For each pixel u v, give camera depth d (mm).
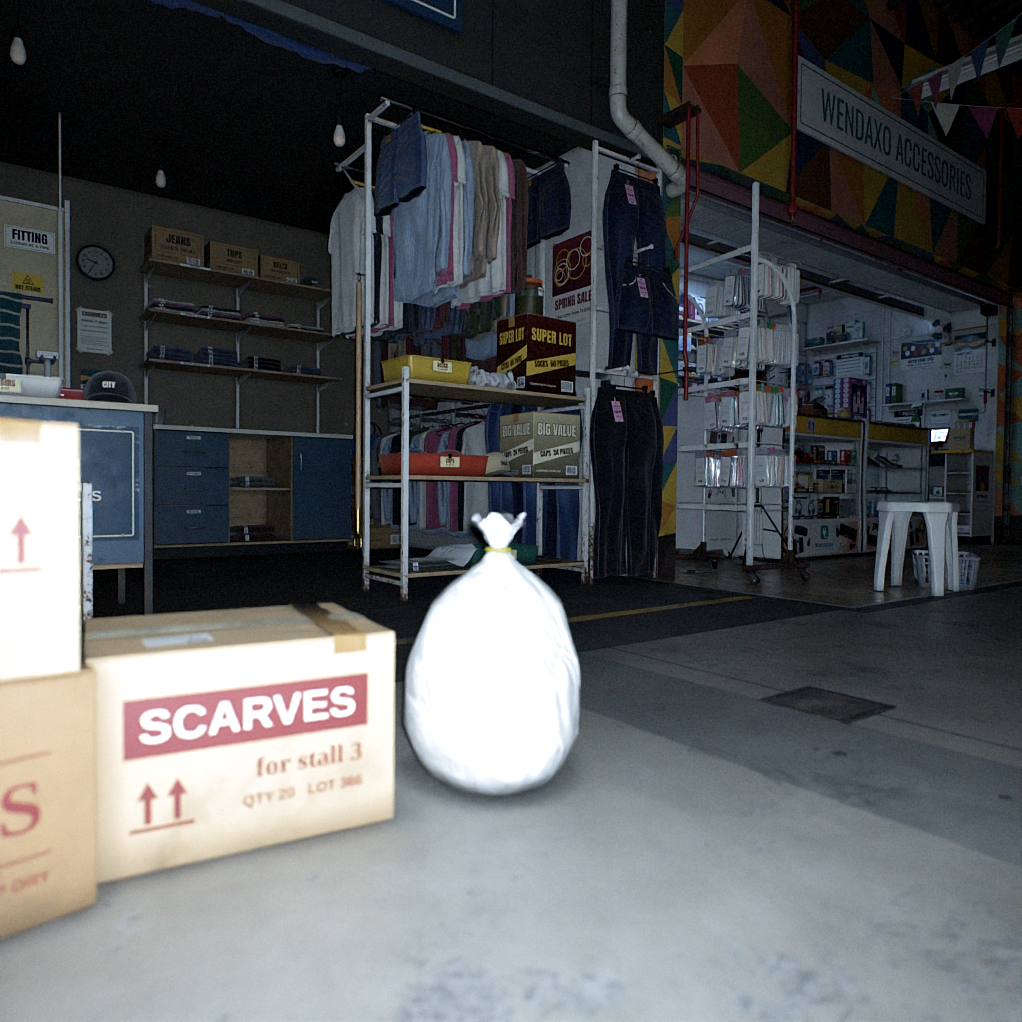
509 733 1146
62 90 3995
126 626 1134
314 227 6062
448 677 1163
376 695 1095
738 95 4523
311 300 6118
